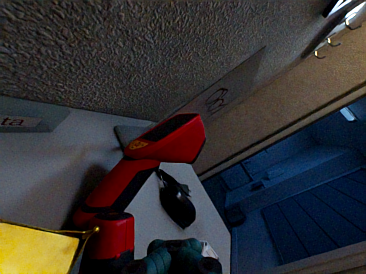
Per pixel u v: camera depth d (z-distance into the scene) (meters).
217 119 1.114
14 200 0.129
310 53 0.754
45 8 0.126
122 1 0.150
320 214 1.971
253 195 3.023
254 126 1.024
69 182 0.173
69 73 0.188
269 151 4.014
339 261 0.861
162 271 0.104
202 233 0.348
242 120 1.052
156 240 0.130
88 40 0.166
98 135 0.251
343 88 0.866
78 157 0.200
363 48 0.842
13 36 0.130
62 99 0.218
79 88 0.216
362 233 1.475
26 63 0.154
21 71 0.158
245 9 0.253
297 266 0.951
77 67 0.187
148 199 0.264
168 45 0.233
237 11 0.247
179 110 0.260
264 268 1.739
